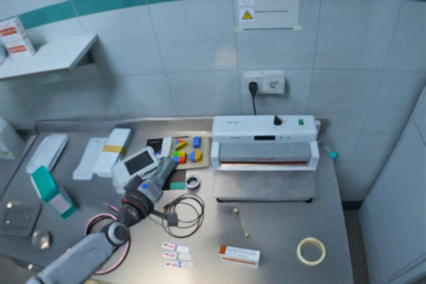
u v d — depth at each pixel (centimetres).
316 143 97.3
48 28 96.8
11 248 94.1
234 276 82.1
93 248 42.7
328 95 109.5
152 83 114.7
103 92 120.9
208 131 128.9
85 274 39.6
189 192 106.9
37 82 119.3
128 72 111.3
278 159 97.0
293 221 93.0
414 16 78.1
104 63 108.6
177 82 113.1
